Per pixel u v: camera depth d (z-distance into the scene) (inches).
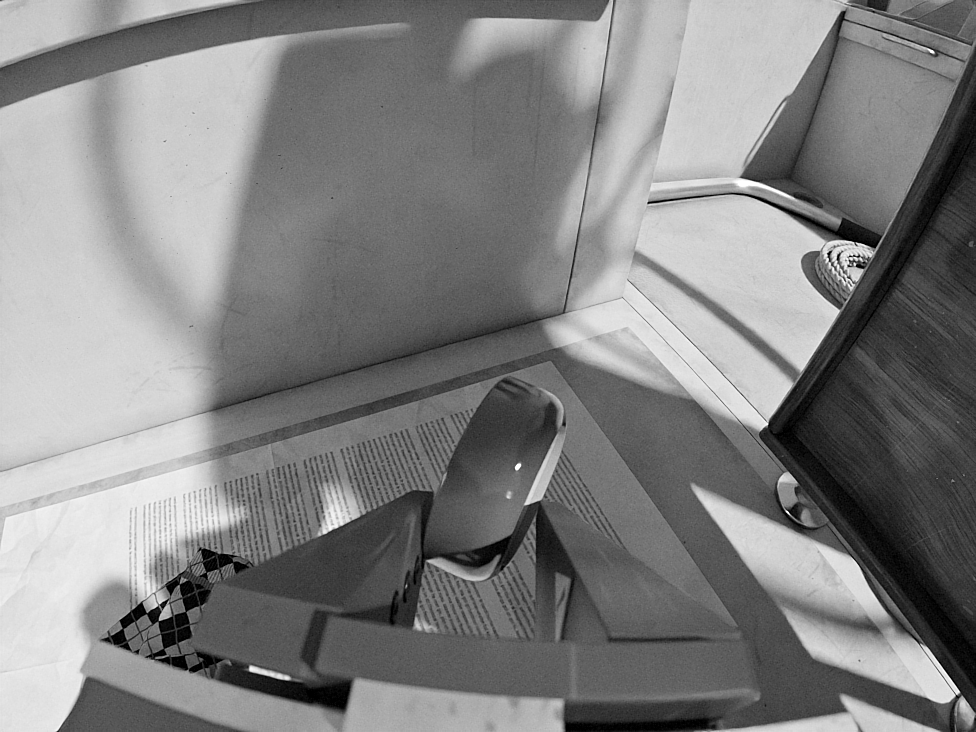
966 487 7.24
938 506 7.92
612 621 2.25
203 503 14.58
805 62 28.83
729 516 14.60
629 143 16.85
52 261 11.19
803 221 31.07
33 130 8.83
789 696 10.25
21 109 8.36
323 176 13.43
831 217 29.63
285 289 15.51
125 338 13.94
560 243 19.07
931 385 7.81
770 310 22.81
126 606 11.76
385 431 17.05
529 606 12.68
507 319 20.89
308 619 2.13
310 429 17.04
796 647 11.24
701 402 18.31
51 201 10.17
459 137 14.28
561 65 13.72
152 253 12.60
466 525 4.66
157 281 13.25
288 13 9.92
